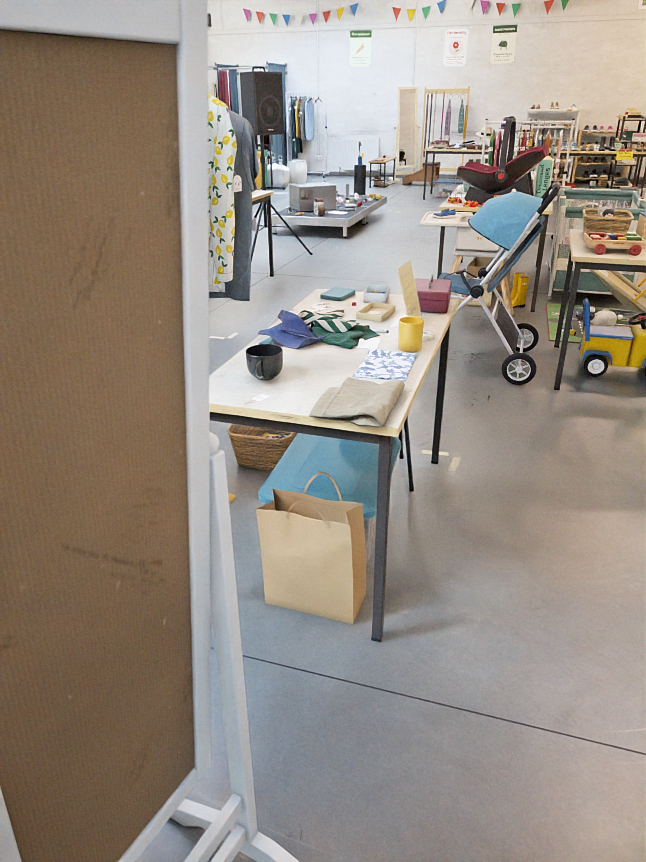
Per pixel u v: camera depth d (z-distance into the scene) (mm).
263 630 2017
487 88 12058
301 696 1794
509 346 3667
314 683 1834
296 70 12911
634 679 1838
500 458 2962
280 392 1801
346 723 1716
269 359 1824
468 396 3575
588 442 3093
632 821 1479
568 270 4026
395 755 1632
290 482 2248
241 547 2390
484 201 4841
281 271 6167
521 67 11753
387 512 1758
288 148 13588
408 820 1485
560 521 2522
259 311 5021
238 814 1286
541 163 4960
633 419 3308
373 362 1984
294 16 12497
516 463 2921
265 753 1639
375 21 12125
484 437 3145
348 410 1625
